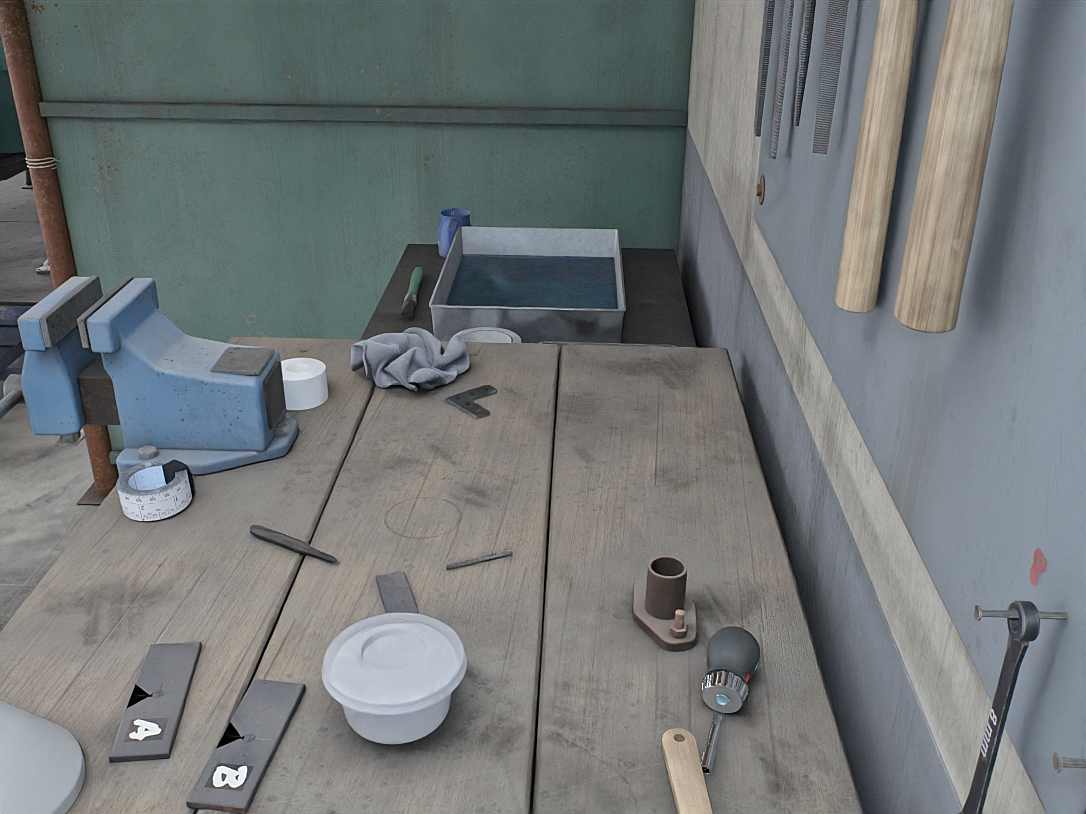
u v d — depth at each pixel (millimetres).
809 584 963
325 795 701
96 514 1009
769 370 1190
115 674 806
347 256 2375
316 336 2466
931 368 587
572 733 753
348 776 716
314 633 852
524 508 1023
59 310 1044
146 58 2202
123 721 753
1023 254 469
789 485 1064
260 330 2466
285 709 765
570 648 837
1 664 816
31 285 2849
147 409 1076
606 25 2131
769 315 1198
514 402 1231
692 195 2059
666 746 696
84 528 987
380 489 1054
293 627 858
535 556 950
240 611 877
